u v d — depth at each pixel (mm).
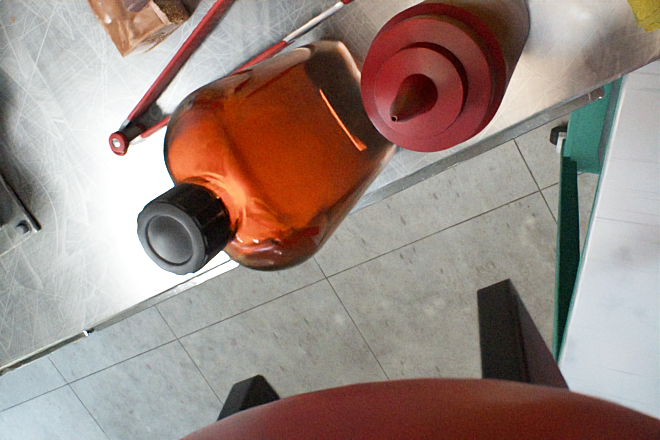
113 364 2026
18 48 482
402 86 196
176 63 414
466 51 203
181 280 522
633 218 431
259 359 1787
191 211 217
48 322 608
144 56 445
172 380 1957
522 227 1349
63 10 453
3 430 2426
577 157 1034
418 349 1578
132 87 460
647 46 333
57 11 456
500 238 1377
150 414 2065
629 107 403
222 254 495
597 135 1009
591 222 450
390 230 1466
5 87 503
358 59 391
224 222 228
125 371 2019
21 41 478
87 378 2105
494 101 221
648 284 446
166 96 453
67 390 2172
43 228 555
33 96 497
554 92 359
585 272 459
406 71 203
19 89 499
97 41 454
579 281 465
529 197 1317
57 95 488
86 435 2244
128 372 2016
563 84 355
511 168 1305
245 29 410
